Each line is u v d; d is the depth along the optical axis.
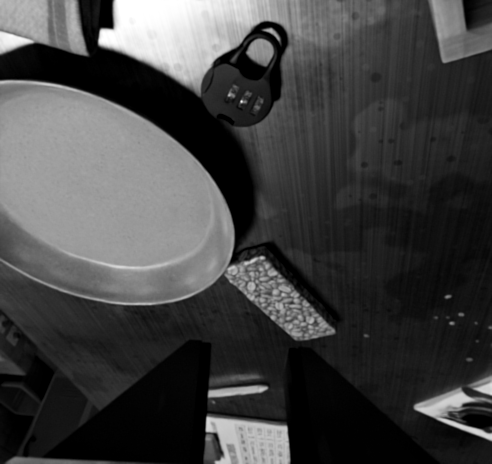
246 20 0.234
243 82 0.248
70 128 0.295
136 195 0.332
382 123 0.267
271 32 0.237
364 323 0.422
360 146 0.281
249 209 0.334
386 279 0.371
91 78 0.272
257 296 0.388
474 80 0.241
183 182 0.316
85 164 0.317
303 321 0.407
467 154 0.274
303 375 0.095
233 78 0.247
